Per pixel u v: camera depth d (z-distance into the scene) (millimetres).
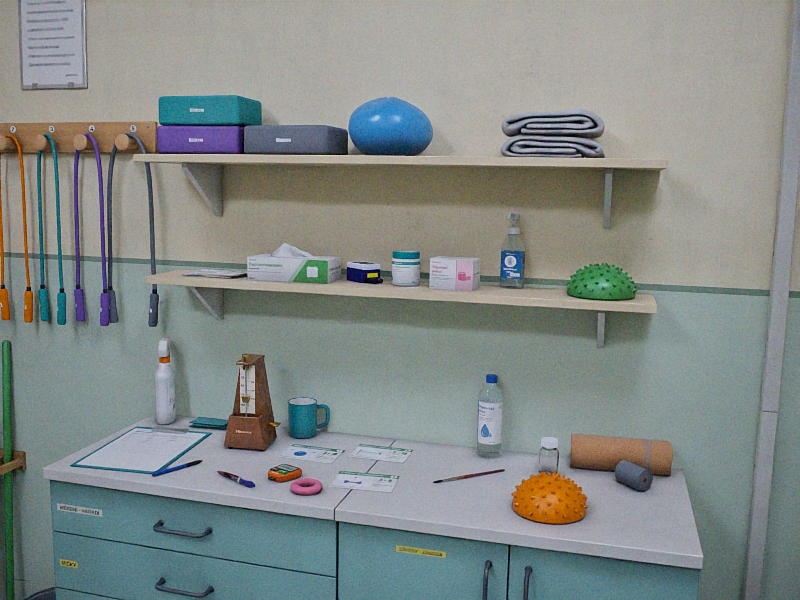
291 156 1884
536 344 2026
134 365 2357
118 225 2310
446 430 2121
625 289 1803
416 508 1694
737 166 1845
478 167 1945
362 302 2138
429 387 2118
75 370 2416
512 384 2056
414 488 1807
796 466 1894
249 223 2197
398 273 1970
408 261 1962
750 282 1870
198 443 2082
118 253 2322
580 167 1742
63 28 2268
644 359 1959
